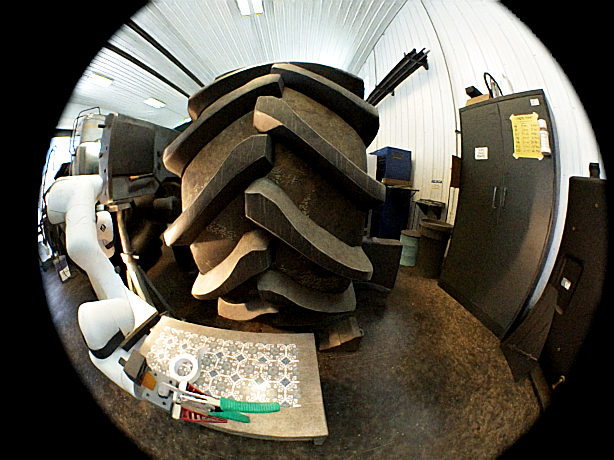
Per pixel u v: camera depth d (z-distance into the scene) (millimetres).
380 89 2585
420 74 1733
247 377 275
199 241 426
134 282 471
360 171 385
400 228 2674
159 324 328
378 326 1024
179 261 1517
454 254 1272
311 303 538
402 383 575
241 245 408
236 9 1108
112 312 94
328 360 767
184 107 5282
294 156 399
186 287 1217
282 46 3020
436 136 1843
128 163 391
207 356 298
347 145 440
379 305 1250
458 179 1173
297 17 1843
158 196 822
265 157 341
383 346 848
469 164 1031
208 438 190
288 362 340
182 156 344
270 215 358
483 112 724
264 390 250
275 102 332
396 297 1341
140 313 319
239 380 260
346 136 440
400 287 1490
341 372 688
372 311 1183
